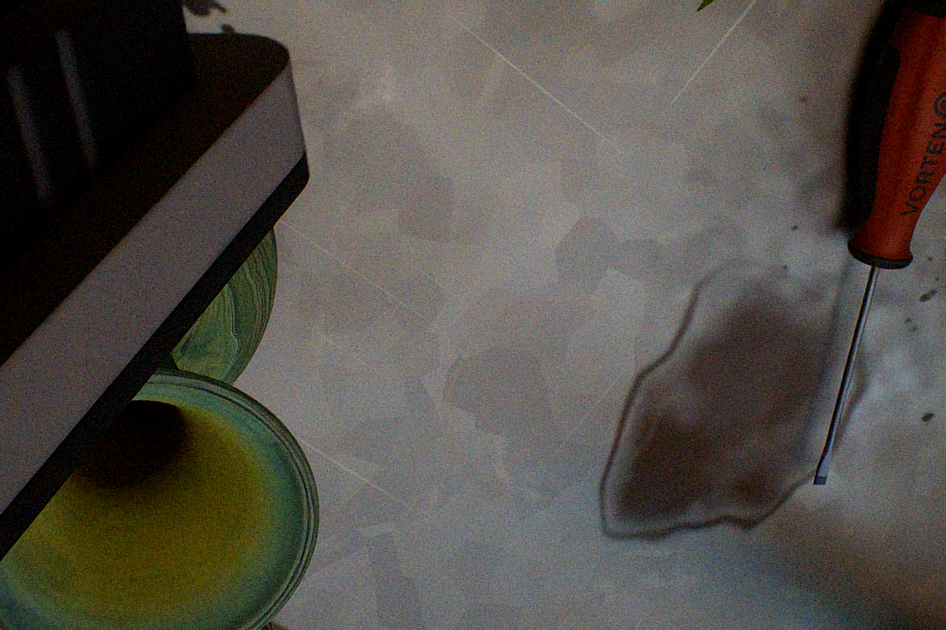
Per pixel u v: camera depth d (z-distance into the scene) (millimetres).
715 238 473
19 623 290
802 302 490
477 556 495
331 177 433
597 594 513
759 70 455
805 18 452
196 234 77
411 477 477
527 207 452
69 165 74
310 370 454
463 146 440
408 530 484
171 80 83
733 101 457
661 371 486
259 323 389
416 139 436
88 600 302
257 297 383
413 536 486
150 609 305
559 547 501
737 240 475
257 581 302
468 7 425
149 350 74
